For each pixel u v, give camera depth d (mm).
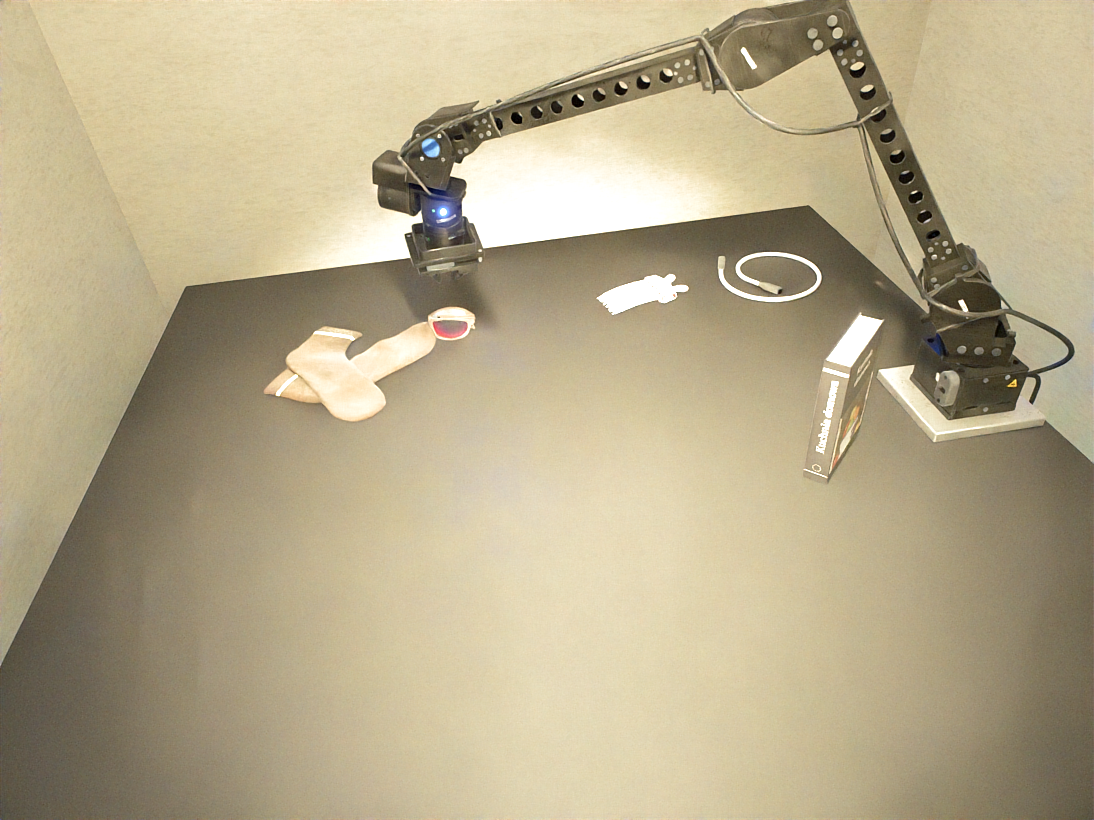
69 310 1247
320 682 759
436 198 1023
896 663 731
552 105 948
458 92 1467
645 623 786
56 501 1127
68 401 1201
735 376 1114
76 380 1234
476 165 1557
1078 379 1284
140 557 913
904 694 706
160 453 1068
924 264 933
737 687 722
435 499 954
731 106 1567
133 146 1436
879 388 1067
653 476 959
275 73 1399
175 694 761
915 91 1596
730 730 690
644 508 916
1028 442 960
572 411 1076
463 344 1237
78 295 1283
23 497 1051
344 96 1440
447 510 937
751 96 1561
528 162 1570
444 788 667
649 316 1264
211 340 1304
